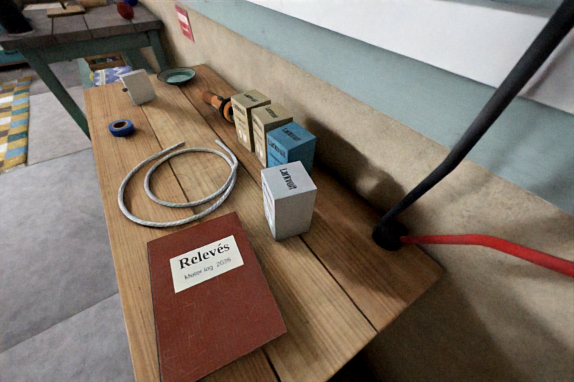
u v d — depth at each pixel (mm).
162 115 636
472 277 318
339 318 302
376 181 395
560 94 151
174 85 761
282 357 274
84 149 1705
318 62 362
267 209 365
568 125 173
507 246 224
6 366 851
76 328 933
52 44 1035
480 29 170
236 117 497
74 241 1196
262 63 543
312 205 329
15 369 845
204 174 481
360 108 357
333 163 477
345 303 314
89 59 1901
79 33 1057
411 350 533
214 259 341
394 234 361
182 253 348
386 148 348
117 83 771
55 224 1266
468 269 318
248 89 670
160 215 411
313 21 298
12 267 1103
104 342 901
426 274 340
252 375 263
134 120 619
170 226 396
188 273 327
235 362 271
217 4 563
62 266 1107
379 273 341
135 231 389
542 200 220
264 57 524
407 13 205
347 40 301
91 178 1503
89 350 884
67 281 1059
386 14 220
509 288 282
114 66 2013
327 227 395
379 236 365
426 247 364
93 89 741
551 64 149
